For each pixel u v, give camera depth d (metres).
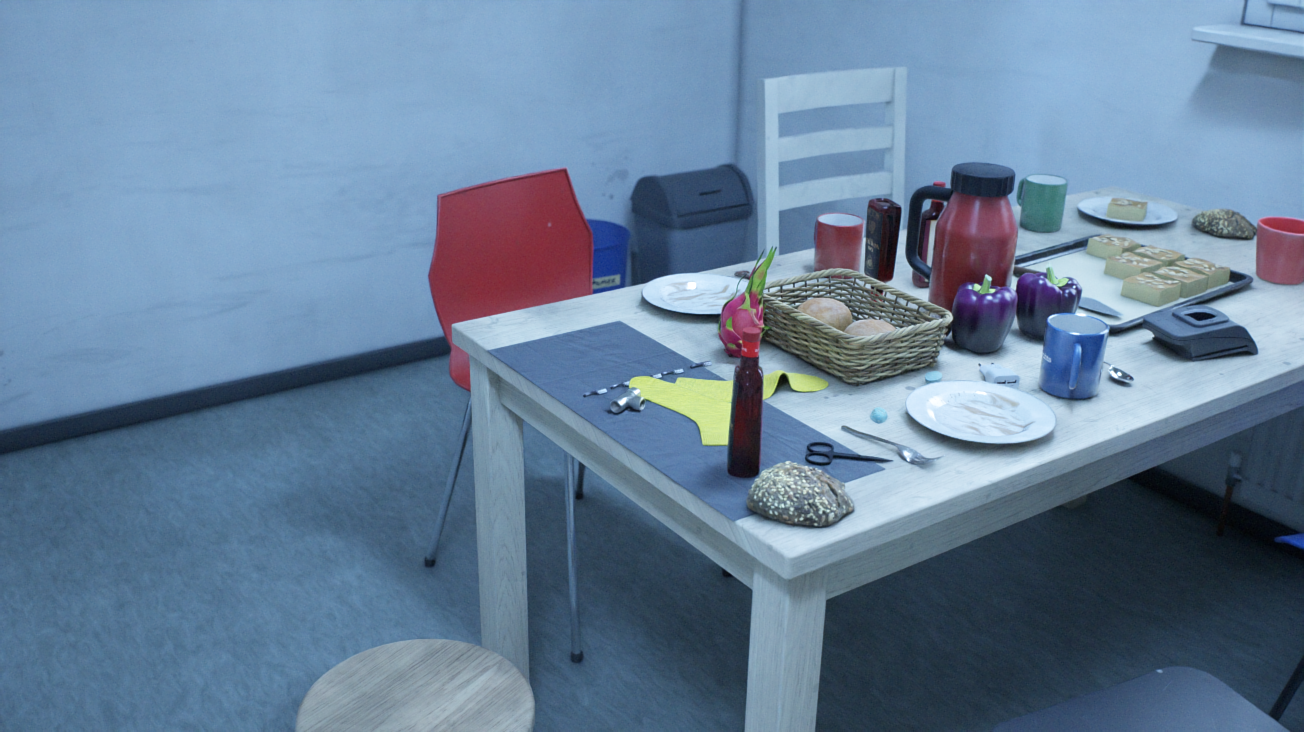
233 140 3.211
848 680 2.348
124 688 2.289
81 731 2.177
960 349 1.867
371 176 3.457
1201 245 2.367
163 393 3.327
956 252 1.901
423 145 3.514
